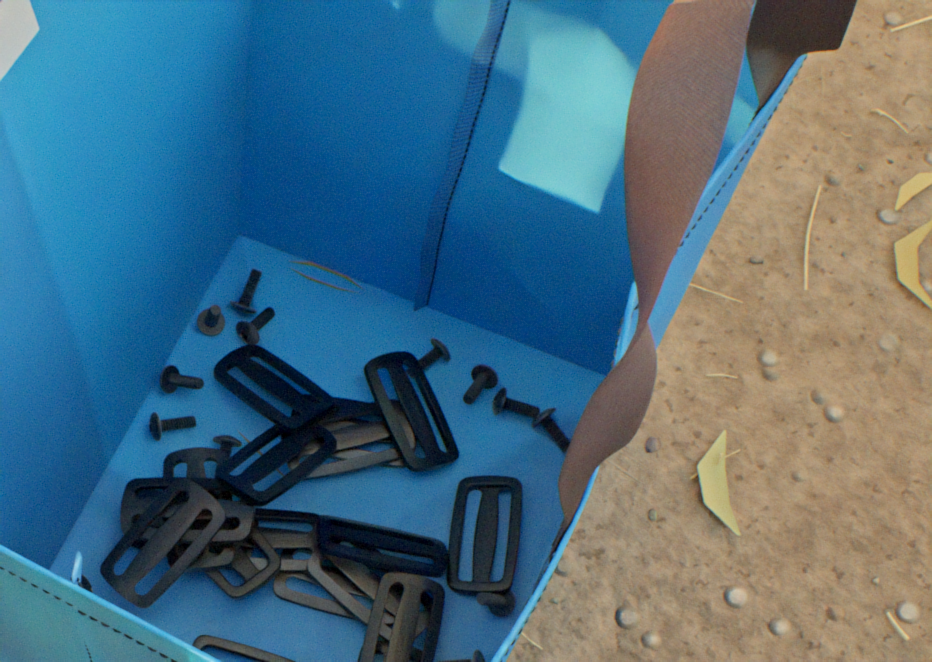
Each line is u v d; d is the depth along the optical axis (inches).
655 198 15.80
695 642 30.59
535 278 30.14
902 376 32.42
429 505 31.57
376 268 32.45
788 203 33.85
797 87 34.84
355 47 26.99
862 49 35.16
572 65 25.37
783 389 32.38
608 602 30.91
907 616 30.65
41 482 28.76
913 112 34.57
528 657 30.56
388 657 29.84
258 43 27.83
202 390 32.56
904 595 30.81
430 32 25.93
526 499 31.56
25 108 22.84
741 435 32.06
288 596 30.80
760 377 32.48
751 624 30.68
